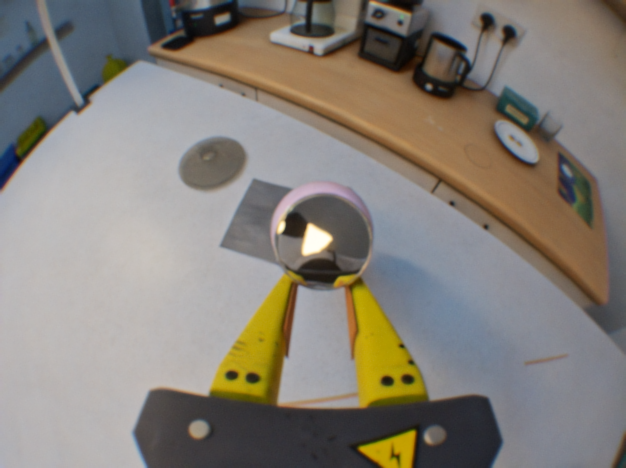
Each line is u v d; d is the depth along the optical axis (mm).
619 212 552
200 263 362
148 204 399
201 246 374
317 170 452
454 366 318
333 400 292
